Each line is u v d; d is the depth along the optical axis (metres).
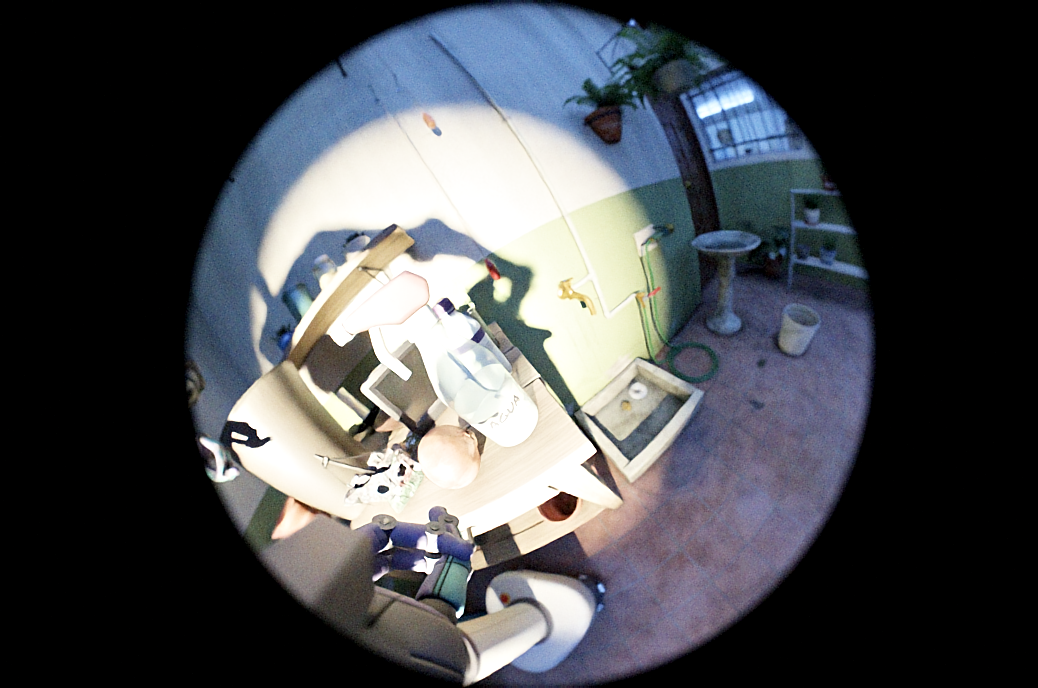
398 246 0.376
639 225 0.708
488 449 0.203
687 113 0.474
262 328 0.256
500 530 0.555
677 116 0.518
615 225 0.665
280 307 0.288
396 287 0.115
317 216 0.267
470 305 0.586
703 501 0.390
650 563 0.320
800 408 0.274
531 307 0.668
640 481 0.622
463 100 0.276
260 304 0.232
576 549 0.502
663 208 0.723
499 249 0.553
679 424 0.590
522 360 0.326
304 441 0.143
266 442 0.083
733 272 0.643
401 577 0.315
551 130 0.420
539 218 0.556
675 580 0.214
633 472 0.562
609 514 0.575
